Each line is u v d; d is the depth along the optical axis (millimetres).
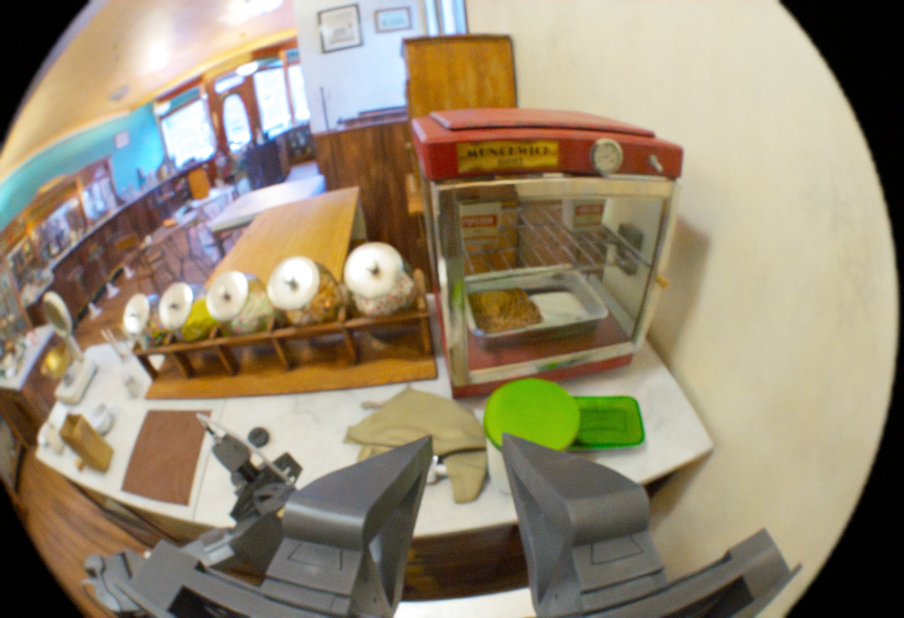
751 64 225
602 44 622
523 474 98
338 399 704
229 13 3182
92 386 748
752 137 306
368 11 3460
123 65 2636
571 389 665
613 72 635
